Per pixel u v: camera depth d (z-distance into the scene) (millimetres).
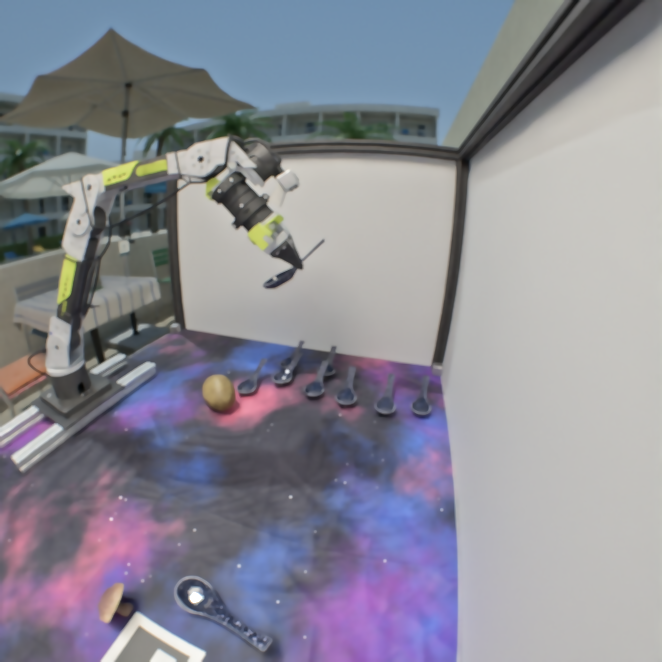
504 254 372
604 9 66
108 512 321
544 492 178
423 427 579
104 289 1447
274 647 197
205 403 621
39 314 1094
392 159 668
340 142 657
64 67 889
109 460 417
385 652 193
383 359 866
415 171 665
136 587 230
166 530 321
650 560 59
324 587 274
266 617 231
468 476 382
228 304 938
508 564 187
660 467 75
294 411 621
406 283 775
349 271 804
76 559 233
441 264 732
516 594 153
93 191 366
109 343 2326
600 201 145
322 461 489
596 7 66
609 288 141
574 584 100
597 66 106
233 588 261
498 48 1588
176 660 161
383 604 251
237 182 420
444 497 407
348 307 840
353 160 693
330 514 384
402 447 524
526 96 223
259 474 450
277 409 624
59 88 1155
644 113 80
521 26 1091
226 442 514
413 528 357
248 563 298
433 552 316
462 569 281
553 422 195
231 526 349
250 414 600
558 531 141
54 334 438
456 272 701
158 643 174
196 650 178
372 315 831
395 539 341
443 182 656
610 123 114
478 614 192
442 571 286
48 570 201
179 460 454
